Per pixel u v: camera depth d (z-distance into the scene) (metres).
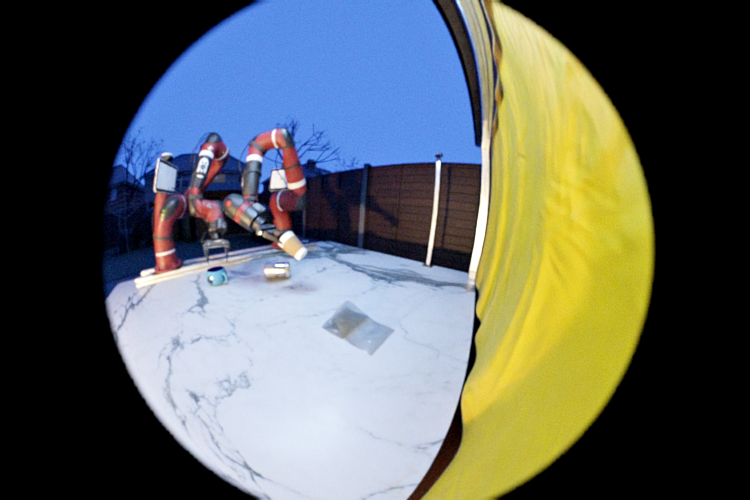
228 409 0.096
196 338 0.195
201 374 0.123
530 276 0.132
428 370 0.270
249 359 0.224
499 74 0.162
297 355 0.278
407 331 0.400
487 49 0.103
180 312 0.233
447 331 0.396
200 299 0.337
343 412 0.172
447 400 0.192
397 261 1.039
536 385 0.058
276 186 0.935
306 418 0.145
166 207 0.293
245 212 0.431
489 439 0.059
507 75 0.121
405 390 0.224
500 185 0.459
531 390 0.061
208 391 0.102
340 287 0.628
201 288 0.397
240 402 0.123
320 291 0.578
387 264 0.965
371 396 0.210
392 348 0.337
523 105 0.122
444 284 0.719
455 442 0.259
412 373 0.264
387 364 0.289
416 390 0.223
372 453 0.101
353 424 0.151
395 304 0.537
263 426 0.102
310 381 0.222
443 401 0.191
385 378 0.252
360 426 0.149
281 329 0.346
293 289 0.562
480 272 0.675
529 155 0.158
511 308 0.171
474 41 0.095
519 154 0.196
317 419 0.149
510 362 0.115
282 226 0.966
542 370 0.062
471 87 2.589
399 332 0.396
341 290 0.605
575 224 0.063
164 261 0.319
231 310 0.354
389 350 0.330
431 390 0.219
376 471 0.069
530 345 0.095
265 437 0.084
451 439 0.305
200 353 0.167
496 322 0.246
